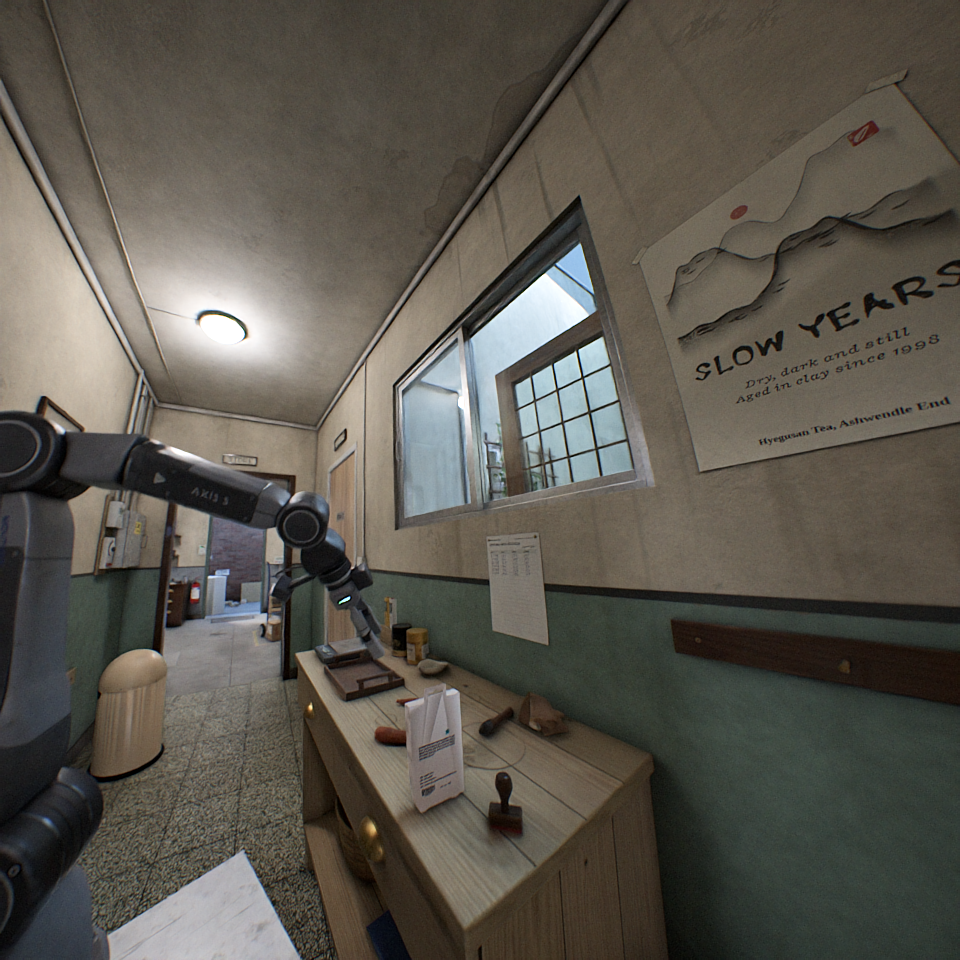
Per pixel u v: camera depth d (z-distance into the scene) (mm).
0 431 240
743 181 477
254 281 1546
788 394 426
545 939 344
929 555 310
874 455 352
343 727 687
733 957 397
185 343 1973
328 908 786
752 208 467
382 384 1904
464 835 399
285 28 721
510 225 1006
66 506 291
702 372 526
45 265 1090
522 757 558
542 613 785
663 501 571
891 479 339
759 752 415
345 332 1994
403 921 405
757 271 462
